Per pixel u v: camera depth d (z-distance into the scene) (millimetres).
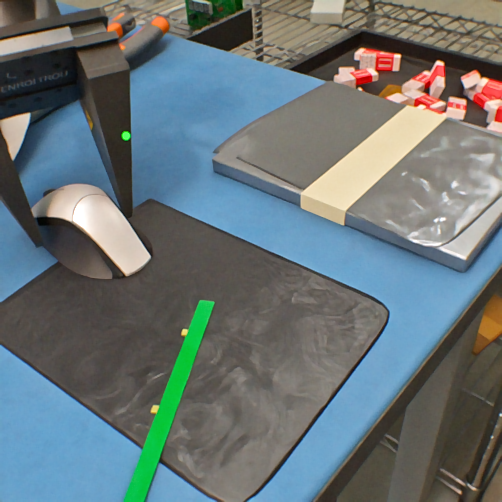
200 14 1069
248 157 437
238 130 494
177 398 290
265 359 308
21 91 361
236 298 343
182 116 518
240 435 275
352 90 512
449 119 465
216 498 252
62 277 365
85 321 335
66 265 371
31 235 357
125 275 362
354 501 1122
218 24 986
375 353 308
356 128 462
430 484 737
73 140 496
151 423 282
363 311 330
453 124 459
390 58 915
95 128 368
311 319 327
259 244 380
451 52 907
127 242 364
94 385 301
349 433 273
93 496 256
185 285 354
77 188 370
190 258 372
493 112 777
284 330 322
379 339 315
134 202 423
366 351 308
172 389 294
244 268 362
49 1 350
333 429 275
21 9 333
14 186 340
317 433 274
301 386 294
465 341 530
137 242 369
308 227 390
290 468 261
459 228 362
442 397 585
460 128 453
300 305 336
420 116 470
